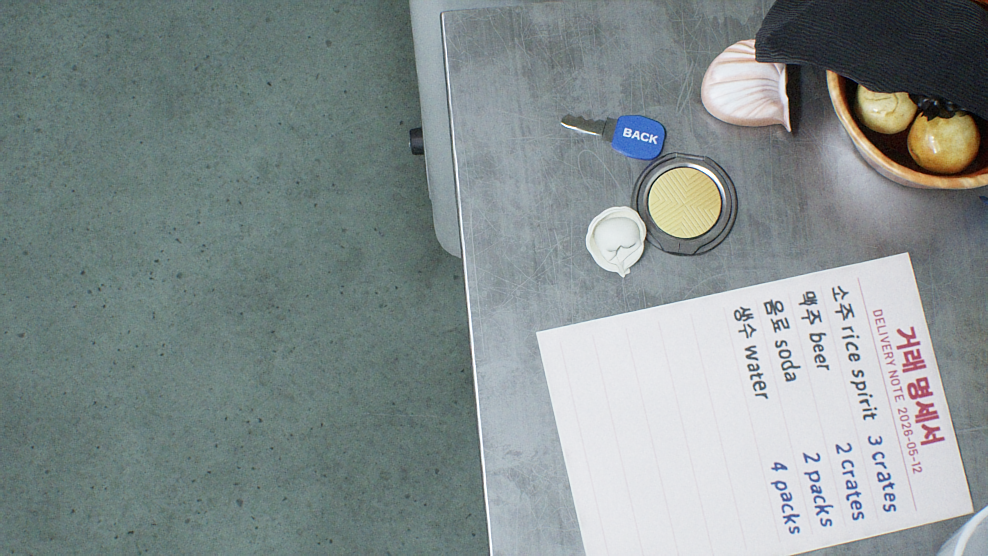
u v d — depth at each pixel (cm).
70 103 224.7
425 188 222.7
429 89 171.0
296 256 221.3
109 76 225.3
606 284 133.5
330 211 222.2
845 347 132.4
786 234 134.1
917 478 130.7
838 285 133.2
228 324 219.8
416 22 158.9
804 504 130.4
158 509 215.9
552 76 136.2
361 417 217.8
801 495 130.5
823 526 130.1
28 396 218.3
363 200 222.5
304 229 221.8
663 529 130.1
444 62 136.5
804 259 133.8
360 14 226.6
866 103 129.0
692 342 132.5
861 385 131.9
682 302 133.0
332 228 221.9
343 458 217.0
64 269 221.0
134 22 226.5
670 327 132.7
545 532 130.3
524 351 132.6
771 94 133.9
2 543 215.2
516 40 136.7
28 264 221.1
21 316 220.0
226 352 219.2
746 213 134.4
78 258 221.2
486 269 133.7
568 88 136.1
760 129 135.5
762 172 134.9
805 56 127.6
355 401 218.2
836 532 130.0
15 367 218.9
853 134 127.1
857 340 132.5
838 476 130.7
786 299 133.0
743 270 133.6
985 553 129.3
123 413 217.9
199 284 220.7
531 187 134.7
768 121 134.4
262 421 217.8
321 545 215.2
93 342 219.4
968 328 132.9
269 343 219.4
